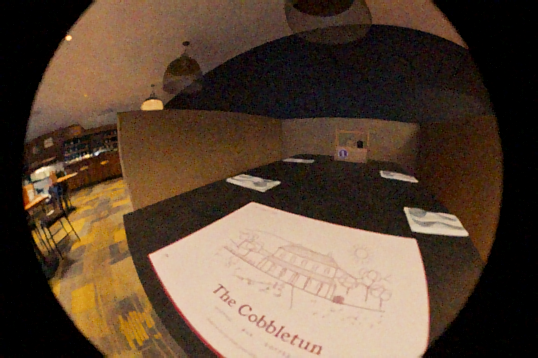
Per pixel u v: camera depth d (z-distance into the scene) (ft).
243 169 4.770
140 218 0.960
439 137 1.875
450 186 1.387
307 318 0.328
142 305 1.490
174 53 5.437
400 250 0.501
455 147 1.185
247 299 0.431
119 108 10.380
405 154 3.668
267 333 0.285
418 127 3.095
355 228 0.803
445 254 0.277
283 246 0.742
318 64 5.004
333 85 4.969
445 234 0.396
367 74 3.972
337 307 0.343
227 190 1.639
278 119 6.296
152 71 6.475
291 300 0.416
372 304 0.297
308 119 5.720
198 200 1.377
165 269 0.525
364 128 4.479
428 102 2.649
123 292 1.548
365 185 1.535
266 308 0.389
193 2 2.288
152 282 0.427
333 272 0.518
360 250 0.609
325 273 0.523
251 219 1.034
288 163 3.021
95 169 9.904
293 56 5.489
